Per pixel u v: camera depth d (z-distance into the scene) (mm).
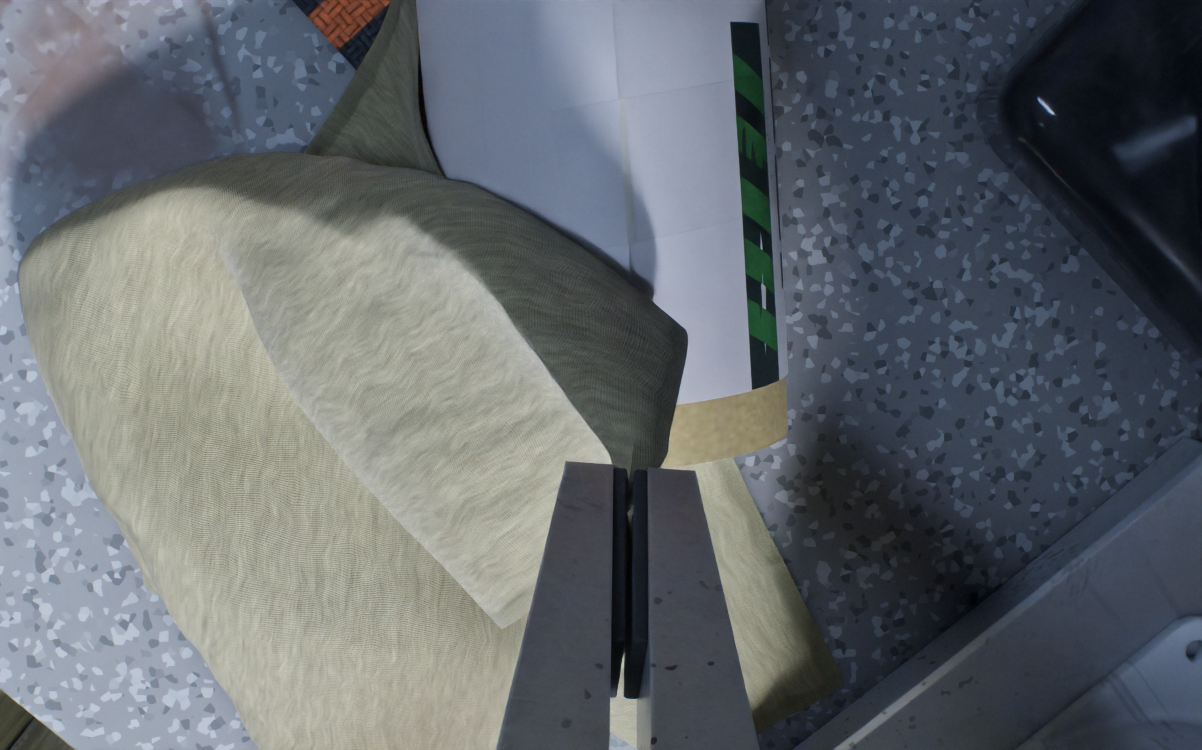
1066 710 334
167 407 310
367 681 327
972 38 333
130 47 319
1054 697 335
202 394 316
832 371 340
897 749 334
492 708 336
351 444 289
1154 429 348
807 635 346
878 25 331
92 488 330
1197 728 328
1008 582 347
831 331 339
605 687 184
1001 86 307
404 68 311
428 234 258
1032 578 340
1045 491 347
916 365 341
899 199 336
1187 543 333
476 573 283
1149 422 347
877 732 333
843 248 336
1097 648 335
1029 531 348
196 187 296
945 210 337
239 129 323
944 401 343
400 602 327
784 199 334
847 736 335
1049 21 311
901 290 339
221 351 319
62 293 301
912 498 345
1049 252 340
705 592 199
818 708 350
